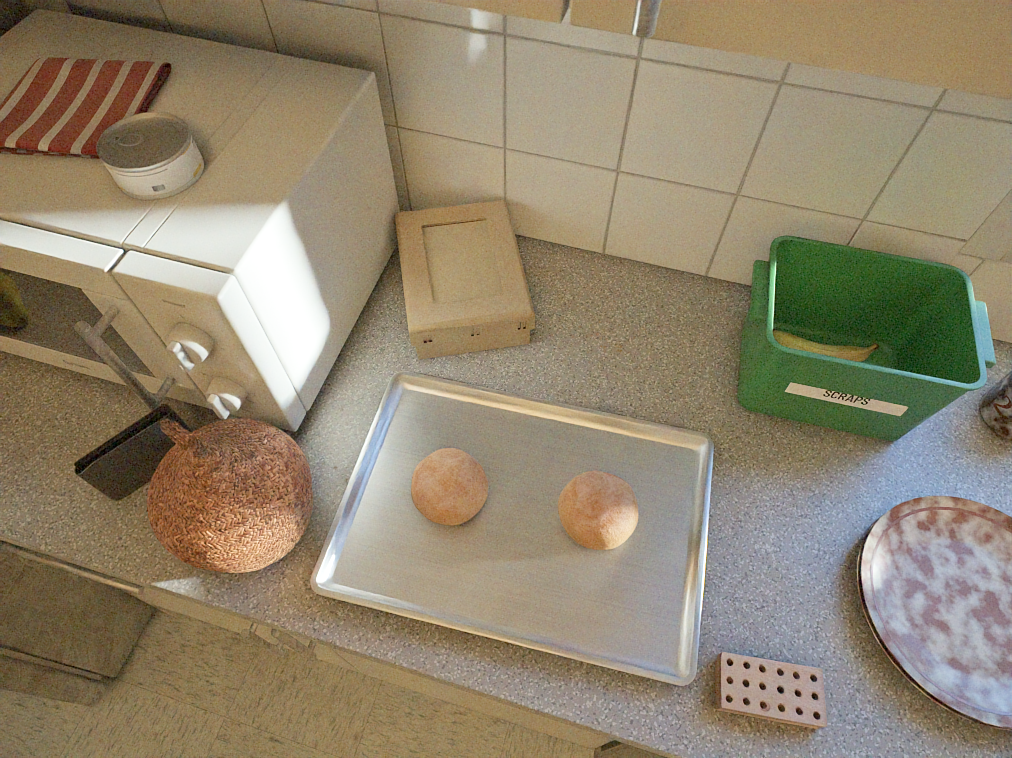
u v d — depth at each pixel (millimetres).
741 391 810
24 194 634
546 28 707
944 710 643
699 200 836
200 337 622
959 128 670
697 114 740
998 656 660
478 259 863
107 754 1400
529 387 839
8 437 793
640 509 748
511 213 949
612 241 938
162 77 727
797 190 784
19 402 819
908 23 318
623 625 679
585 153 826
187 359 629
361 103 736
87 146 656
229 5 796
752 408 812
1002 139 667
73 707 1447
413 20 745
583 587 700
